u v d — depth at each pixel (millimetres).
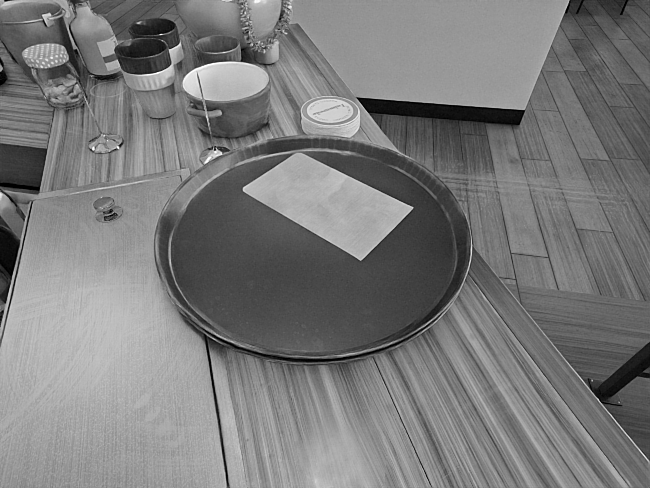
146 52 744
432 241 540
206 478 362
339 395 415
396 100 2674
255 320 451
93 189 627
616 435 394
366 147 664
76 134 730
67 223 576
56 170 660
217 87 784
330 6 2343
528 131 2615
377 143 725
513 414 405
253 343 432
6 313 477
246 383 422
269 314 457
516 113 2616
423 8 2281
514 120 2650
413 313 462
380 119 2705
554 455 381
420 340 458
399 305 469
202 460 372
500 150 2471
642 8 4096
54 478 363
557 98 2904
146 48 740
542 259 1881
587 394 420
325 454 378
